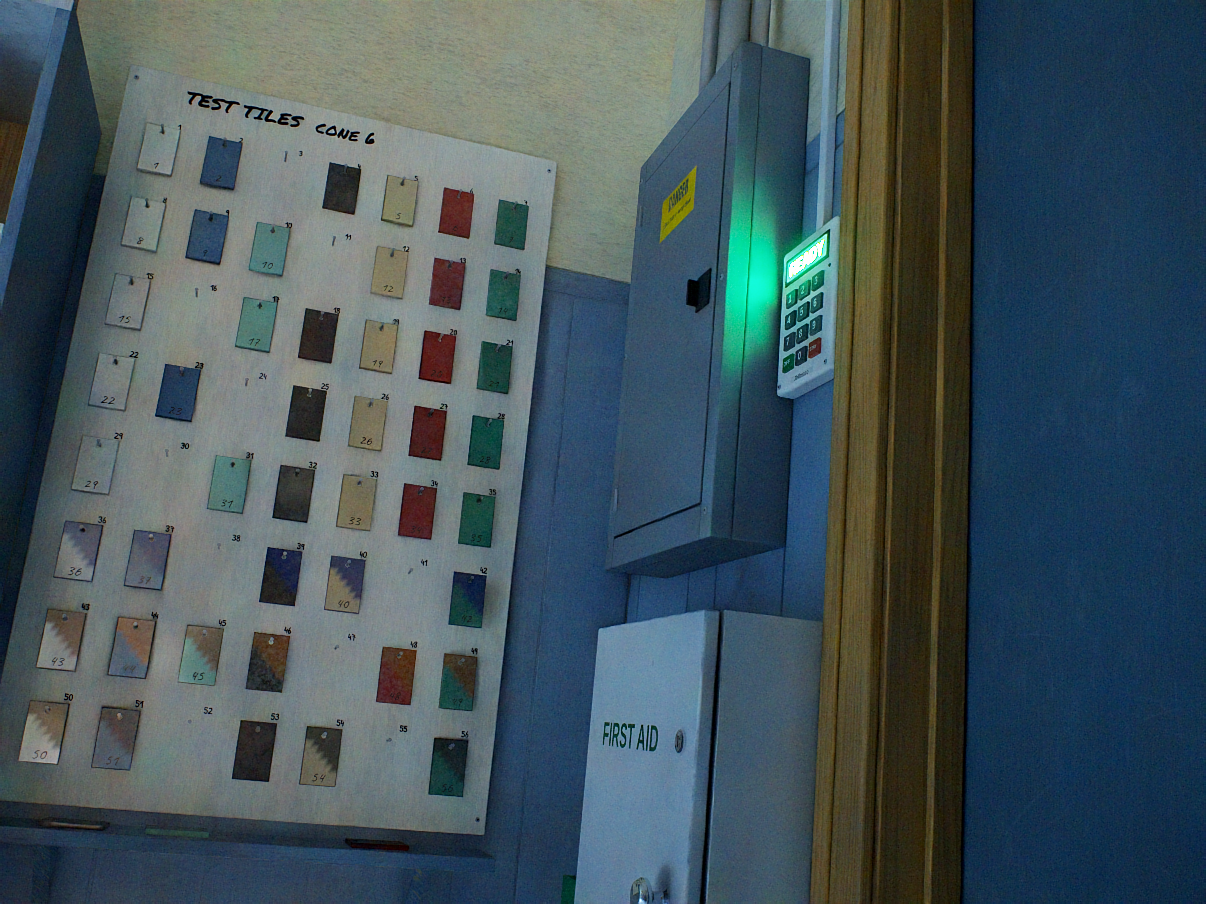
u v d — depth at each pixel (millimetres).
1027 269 1040
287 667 1540
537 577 1689
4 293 1218
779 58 1372
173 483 1542
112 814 1455
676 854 1042
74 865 1430
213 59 1694
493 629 1637
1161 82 907
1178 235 865
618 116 1886
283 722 1525
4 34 1358
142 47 1665
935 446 1078
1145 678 828
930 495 1067
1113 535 882
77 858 1433
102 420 1530
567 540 1714
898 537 1048
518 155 1797
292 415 1596
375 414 1633
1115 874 824
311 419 1602
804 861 1048
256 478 1577
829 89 1295
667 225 1523
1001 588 1004
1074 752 885
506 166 1787
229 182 1632
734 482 1242
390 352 1657
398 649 1580
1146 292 889
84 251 1583
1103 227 949
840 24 1321
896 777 999
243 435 1583
